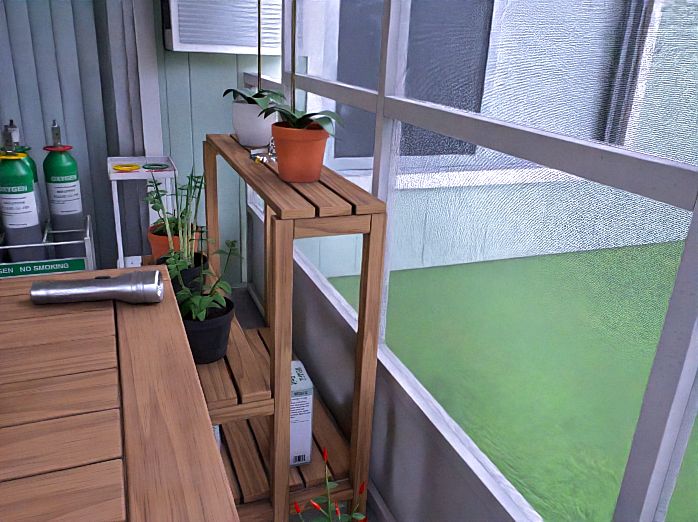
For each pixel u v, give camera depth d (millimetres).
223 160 2469
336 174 1354
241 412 1180
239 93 1635
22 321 741
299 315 1983
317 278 1765
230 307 1313
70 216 2143
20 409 572
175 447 531
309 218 1089
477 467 1009
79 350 681
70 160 2101
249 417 1191
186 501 471
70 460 509
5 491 472
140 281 783
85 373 637
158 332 730
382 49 1178
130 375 637
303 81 1660
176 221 1678
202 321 1208
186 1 1978
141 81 2235
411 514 1293
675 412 626
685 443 635
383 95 1193
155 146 2335
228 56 2335
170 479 493
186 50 2034
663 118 624
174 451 526
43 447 523
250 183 1275
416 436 1235
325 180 1292
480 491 985
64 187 2100
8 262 2157
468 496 1060
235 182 2521
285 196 1146
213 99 2369
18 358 658
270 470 1296
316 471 1391
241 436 1499
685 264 590
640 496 670
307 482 1360
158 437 543
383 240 1165
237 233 2604
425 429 1152
